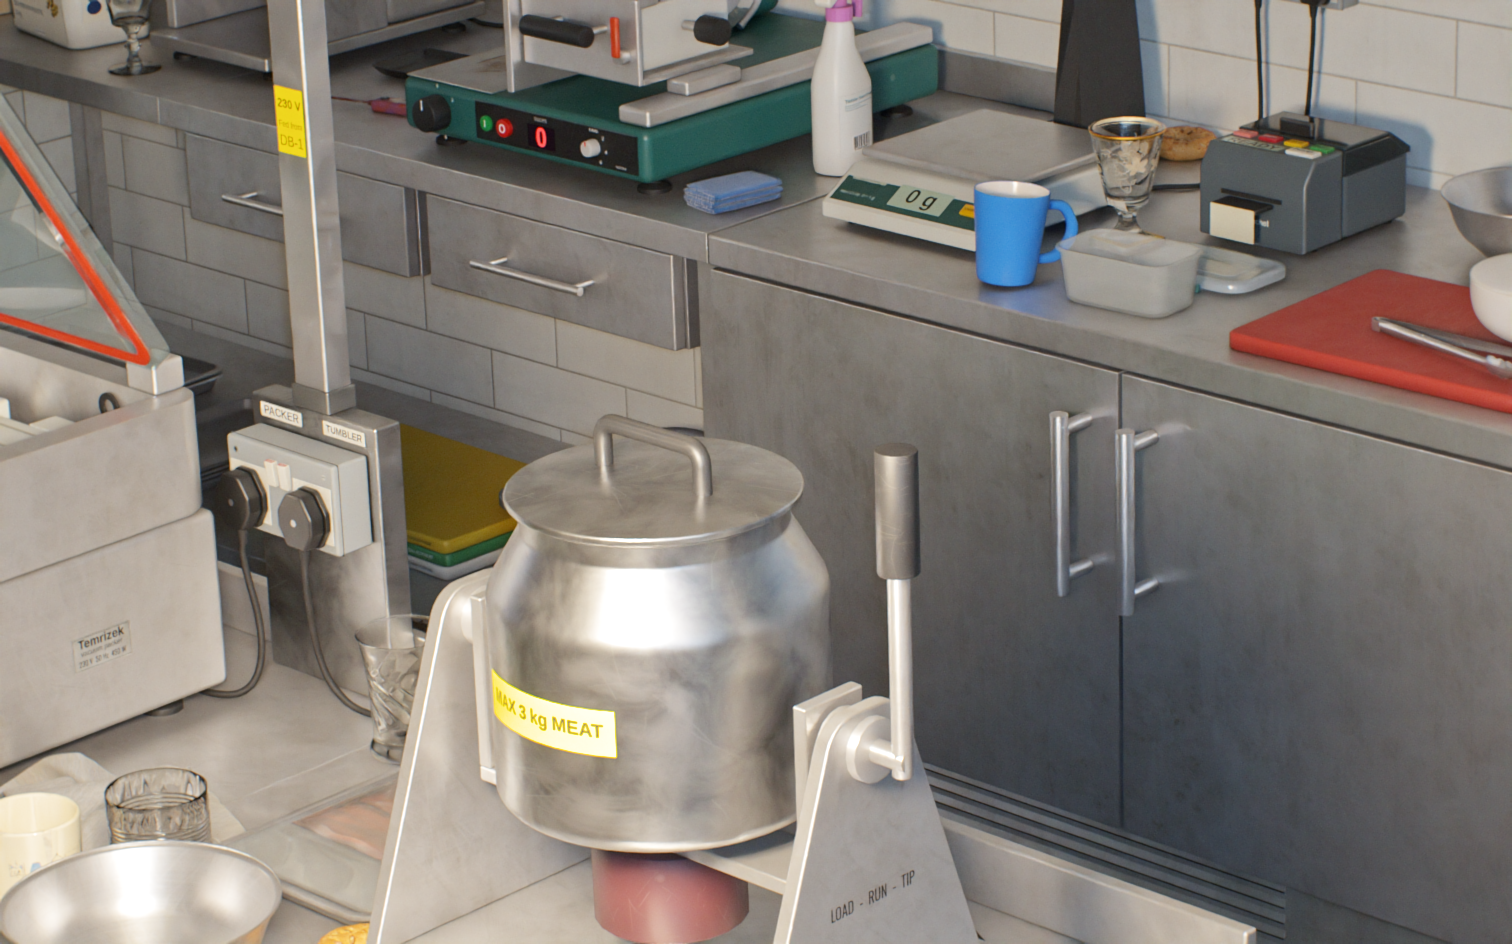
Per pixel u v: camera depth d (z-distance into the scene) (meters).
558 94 5.532
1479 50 5.234
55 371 3.901
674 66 5.450
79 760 3.715
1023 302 4.951
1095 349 4.852
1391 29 5.318
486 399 6.743
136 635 3.803
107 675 3.789
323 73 3.736
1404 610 4.642
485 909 3.308
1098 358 4.853
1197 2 5.522
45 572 3.714
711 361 5.356
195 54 6.083
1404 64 5.319
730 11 5.791
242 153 5.869
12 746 3.728
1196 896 5.047
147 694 3.828
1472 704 4.612
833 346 5.147
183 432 3.791
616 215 5.360
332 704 3.893
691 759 3.006
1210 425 4.763
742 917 3.158
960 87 5.828
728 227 5.281
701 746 3.004
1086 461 4.909
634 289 5.386
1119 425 4.863
